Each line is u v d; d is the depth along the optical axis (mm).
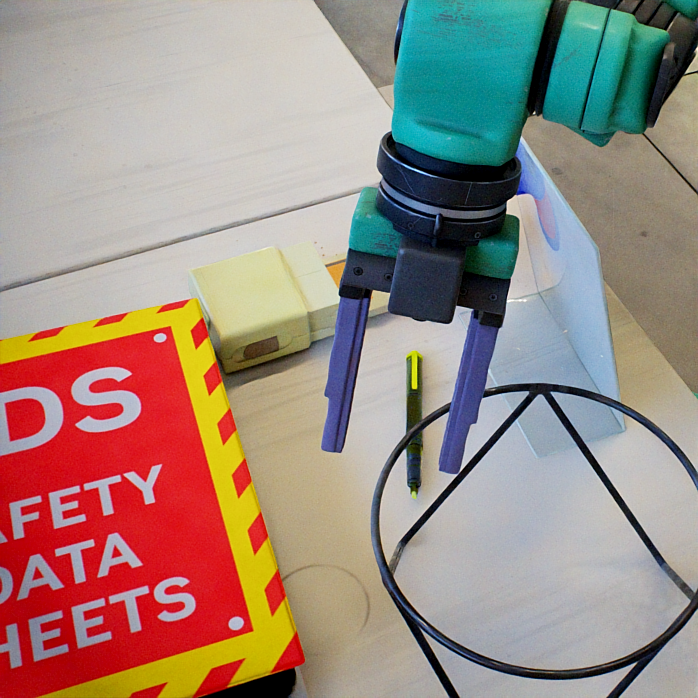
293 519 847
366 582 817
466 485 878
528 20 537
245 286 935
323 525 846
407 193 578
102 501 782
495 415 925
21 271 991
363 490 868
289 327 924
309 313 929
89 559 752
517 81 542
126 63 1196
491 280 603
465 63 541
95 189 1066
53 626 720
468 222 580
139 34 1231
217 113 1153
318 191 1087
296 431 900
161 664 708
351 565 825
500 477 885
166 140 1120
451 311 587
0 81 1161
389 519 853
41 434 815
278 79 1197
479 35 537
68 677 699
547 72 545
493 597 817
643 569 841
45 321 956
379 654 782
